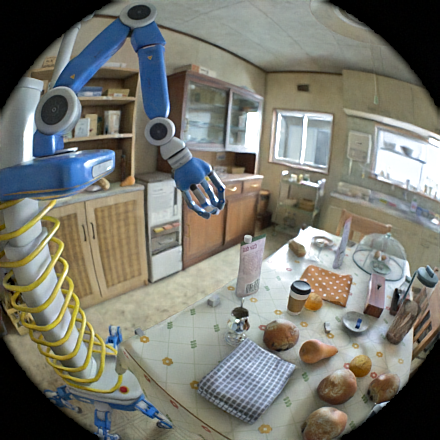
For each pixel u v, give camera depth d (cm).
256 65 259.7
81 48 102.0
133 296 166.2
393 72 137.8
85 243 127.8
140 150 184.5
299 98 265.0
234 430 28.7
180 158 52.8
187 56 180.4
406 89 137.2
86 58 31.9
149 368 42.7
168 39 155.8
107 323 132.6
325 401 33.0
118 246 148.8
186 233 203.1
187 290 183.0
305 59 201.6
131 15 30.7
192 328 57.8
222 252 252.0
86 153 41.1
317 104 251.1
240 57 232.2
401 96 145.9
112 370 73.7
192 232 209.2
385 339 48.6
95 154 43.0
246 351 43.4
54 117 32.9
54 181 32.3
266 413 32.8
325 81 231.5
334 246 115.7
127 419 67.8
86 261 130.9
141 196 153.3
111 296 158.2
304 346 46.6
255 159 267.0
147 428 65.6
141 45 37.7
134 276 166.4
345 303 67.7
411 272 169.8
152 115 47.0
